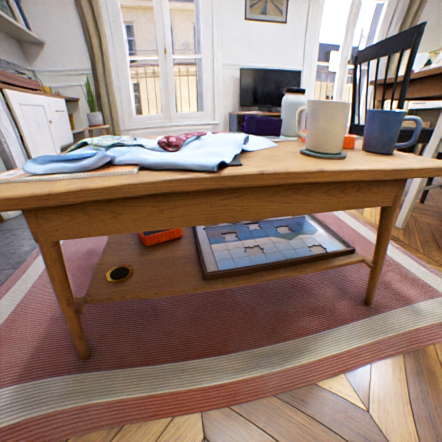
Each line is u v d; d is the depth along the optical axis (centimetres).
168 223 39.9
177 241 69.4
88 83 202.1
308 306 64.5
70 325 44.4
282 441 36.1
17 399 42.1
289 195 41.9
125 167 34.0
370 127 47.0
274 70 236.6
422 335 52.5
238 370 48.3
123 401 41.7
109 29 208.5
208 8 218.5
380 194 46.3
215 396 43.1
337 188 43.3
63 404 41.0
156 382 45.6
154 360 50.4
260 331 57.7
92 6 192.0
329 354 50.2
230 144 39.9
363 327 56.0
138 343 54.5
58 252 38.9
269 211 42.7
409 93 124.7
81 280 75.4
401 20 247.8
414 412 39.4
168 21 217.6
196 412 40.6
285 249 62.7
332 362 48.3
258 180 32.7
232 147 39.4
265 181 33.0
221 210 40.7
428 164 39.3
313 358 49.7
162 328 59.0
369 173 35.8
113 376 46.4
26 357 49.5
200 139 47.3
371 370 46.2
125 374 46.9
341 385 43.9
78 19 201.3
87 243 97.2
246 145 47.5
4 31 183.4
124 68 230.3
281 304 65.9
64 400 41.6
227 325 59.9
